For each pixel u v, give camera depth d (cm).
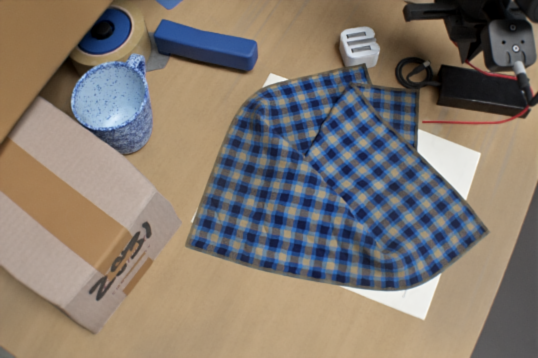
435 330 60.2
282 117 71.8
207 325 61.0
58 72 75.7
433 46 76.4
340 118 70.7
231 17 79.0
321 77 74.3
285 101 72.8
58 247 52.8
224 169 68.9
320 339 60.2
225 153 69.8
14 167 56.7
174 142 70.8
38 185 55.8
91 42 71.2
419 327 60.4
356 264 63.4
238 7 79.7
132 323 61.2
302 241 64.6
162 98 73.5
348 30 74.0
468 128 70.9
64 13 56.0
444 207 66.2
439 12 61.4
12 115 55.2
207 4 80.1
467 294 61.8
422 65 73.7
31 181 56.0
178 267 63.9
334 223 64.5
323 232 64.6
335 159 68.9
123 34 71.6
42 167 56.6
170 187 68.2
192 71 75.2
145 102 62.8
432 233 64.9
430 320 60.7
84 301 53.8
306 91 73.4
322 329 60.6
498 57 53.3
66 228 53.7
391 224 65.5
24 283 51.3
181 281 63.2
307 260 63.9
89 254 52.4
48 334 60.5
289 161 67.6
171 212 61.5
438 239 64.6
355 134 70.4
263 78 74.5
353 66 73.5
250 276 63.4
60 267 52.0
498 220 65.5
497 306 148.1
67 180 56.0
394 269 61.8
